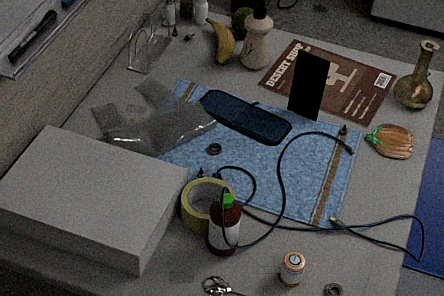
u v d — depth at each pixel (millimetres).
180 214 1295
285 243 1258
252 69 1609
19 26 1143
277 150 1420
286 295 1181
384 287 1201
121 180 1257
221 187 1288
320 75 1398
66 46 1369
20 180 1246
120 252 1154
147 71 1581
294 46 1675
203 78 1578
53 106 1393
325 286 1197
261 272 1211
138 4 1660
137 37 1586
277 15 3032
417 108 1526
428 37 2967
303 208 1314
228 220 1151
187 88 1545
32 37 1128
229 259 1228
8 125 1246
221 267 1215
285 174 1374
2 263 1216
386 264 1236
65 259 1212
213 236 1196
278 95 1548
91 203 1216
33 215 1191
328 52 1664
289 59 1638
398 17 2948
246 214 1302
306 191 1345
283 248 1250
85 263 1208
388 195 1352
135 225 1186
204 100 1511
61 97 1416
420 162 1420
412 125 1499
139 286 1180
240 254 1237
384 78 1604
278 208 1311
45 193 1227
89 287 1174
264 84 1568
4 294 1437
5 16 1100
